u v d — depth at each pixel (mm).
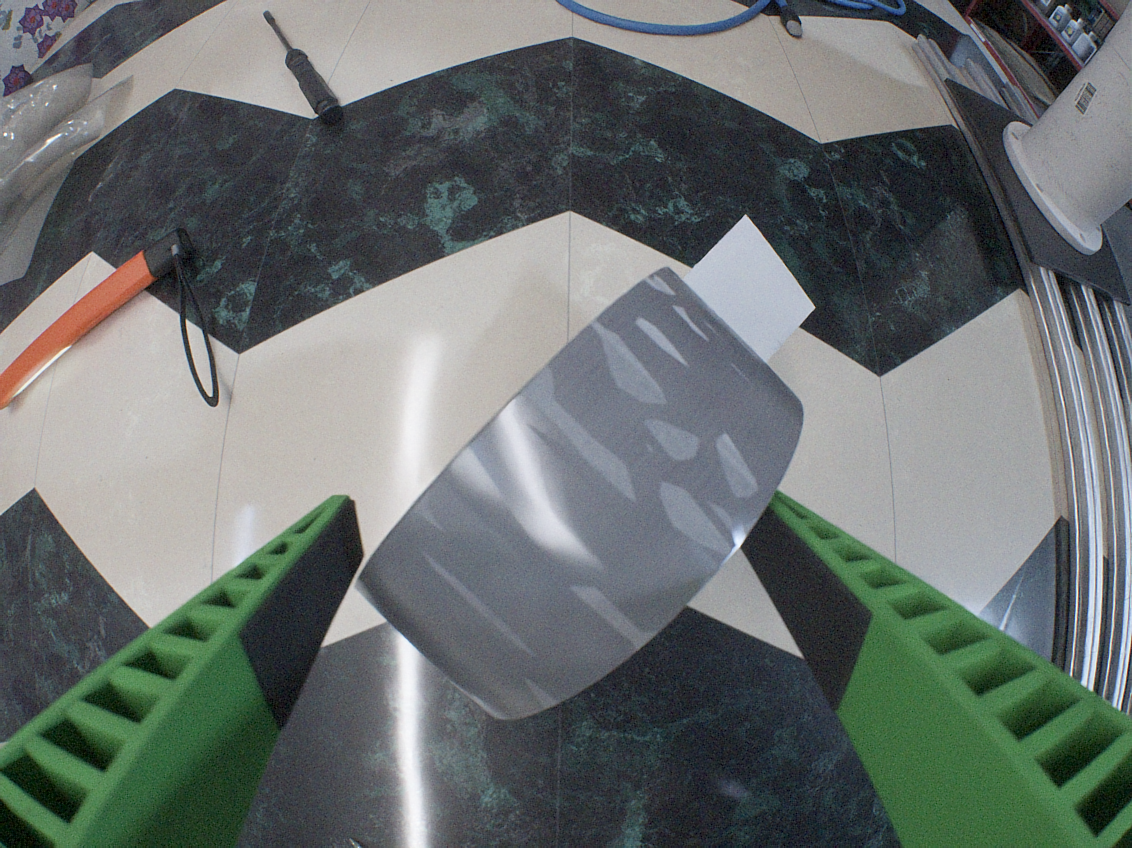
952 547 212
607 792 181
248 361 221
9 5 186
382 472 211
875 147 276
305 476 209
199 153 254
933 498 218
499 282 235
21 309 224
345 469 211
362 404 218
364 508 207
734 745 188
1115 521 210
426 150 254
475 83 269
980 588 207
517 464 74
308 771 176
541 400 75
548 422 75
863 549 70
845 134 276
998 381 237
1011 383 238
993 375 238
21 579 182
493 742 186
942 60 299
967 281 253
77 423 208
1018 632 200
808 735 189
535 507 74
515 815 177
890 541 212
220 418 213
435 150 254
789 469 219
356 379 221
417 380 222
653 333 83
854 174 267
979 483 221
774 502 91
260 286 231
